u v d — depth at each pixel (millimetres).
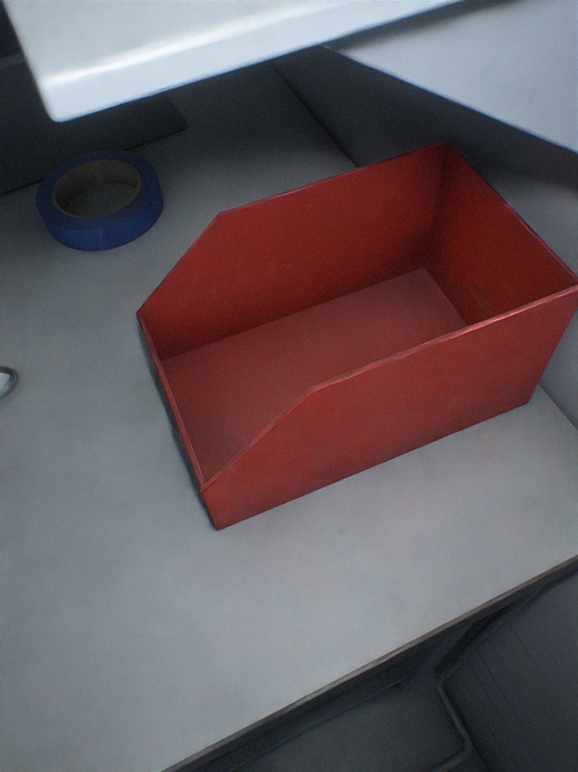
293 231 428
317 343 482
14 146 648
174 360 481
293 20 103
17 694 360
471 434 437
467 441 434
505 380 400
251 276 447
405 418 385
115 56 97
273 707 349
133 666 365
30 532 415
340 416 349
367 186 423
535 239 368
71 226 542
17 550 409
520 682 746
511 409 445
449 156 423
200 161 622
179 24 101
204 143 638
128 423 458
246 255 429
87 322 514
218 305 457
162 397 469
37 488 433
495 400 420
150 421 458
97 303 525
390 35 136
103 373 484
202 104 676
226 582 389
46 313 522
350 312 497
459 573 384
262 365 474
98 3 106
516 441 432
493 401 420
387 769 1056
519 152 389
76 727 349
